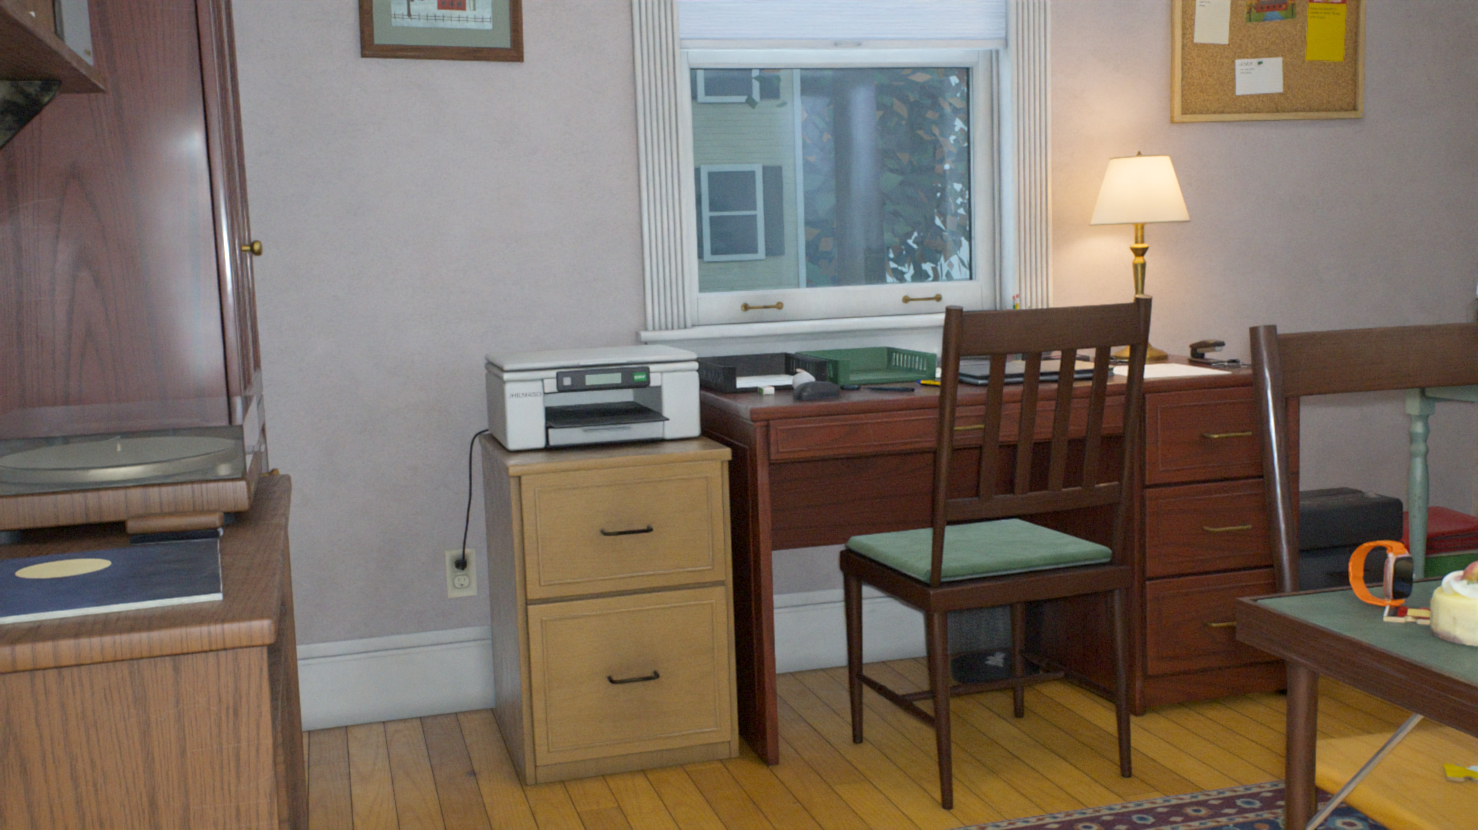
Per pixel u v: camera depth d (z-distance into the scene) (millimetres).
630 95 3464
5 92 2023
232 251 2510
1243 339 3983
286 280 3299
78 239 2295
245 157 3249
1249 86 3892
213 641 1389
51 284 2291
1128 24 3794
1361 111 3979
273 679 1922
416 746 3259
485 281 3418
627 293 3512
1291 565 1791
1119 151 3825
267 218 3275
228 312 2369
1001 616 3479
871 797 2861
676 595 3018
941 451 2686
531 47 3391
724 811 2818
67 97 2270
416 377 3398
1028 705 3384
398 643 3439
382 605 3432
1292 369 1828
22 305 2284
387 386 3383
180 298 2343
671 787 2952
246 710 1414
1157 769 2959
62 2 2015
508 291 3435
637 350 3287
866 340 3672
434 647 3455
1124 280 3868
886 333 3678
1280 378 1805
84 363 2316
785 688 3576
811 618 3708
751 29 3540
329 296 3327
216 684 1404
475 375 3434
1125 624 2898
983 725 3257
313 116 3278
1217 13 3844
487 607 3499
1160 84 3836
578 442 3090
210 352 2364
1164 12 3817
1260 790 2818
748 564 3079
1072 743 3124
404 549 3432
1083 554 2903
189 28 2306
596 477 2946
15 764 1363
